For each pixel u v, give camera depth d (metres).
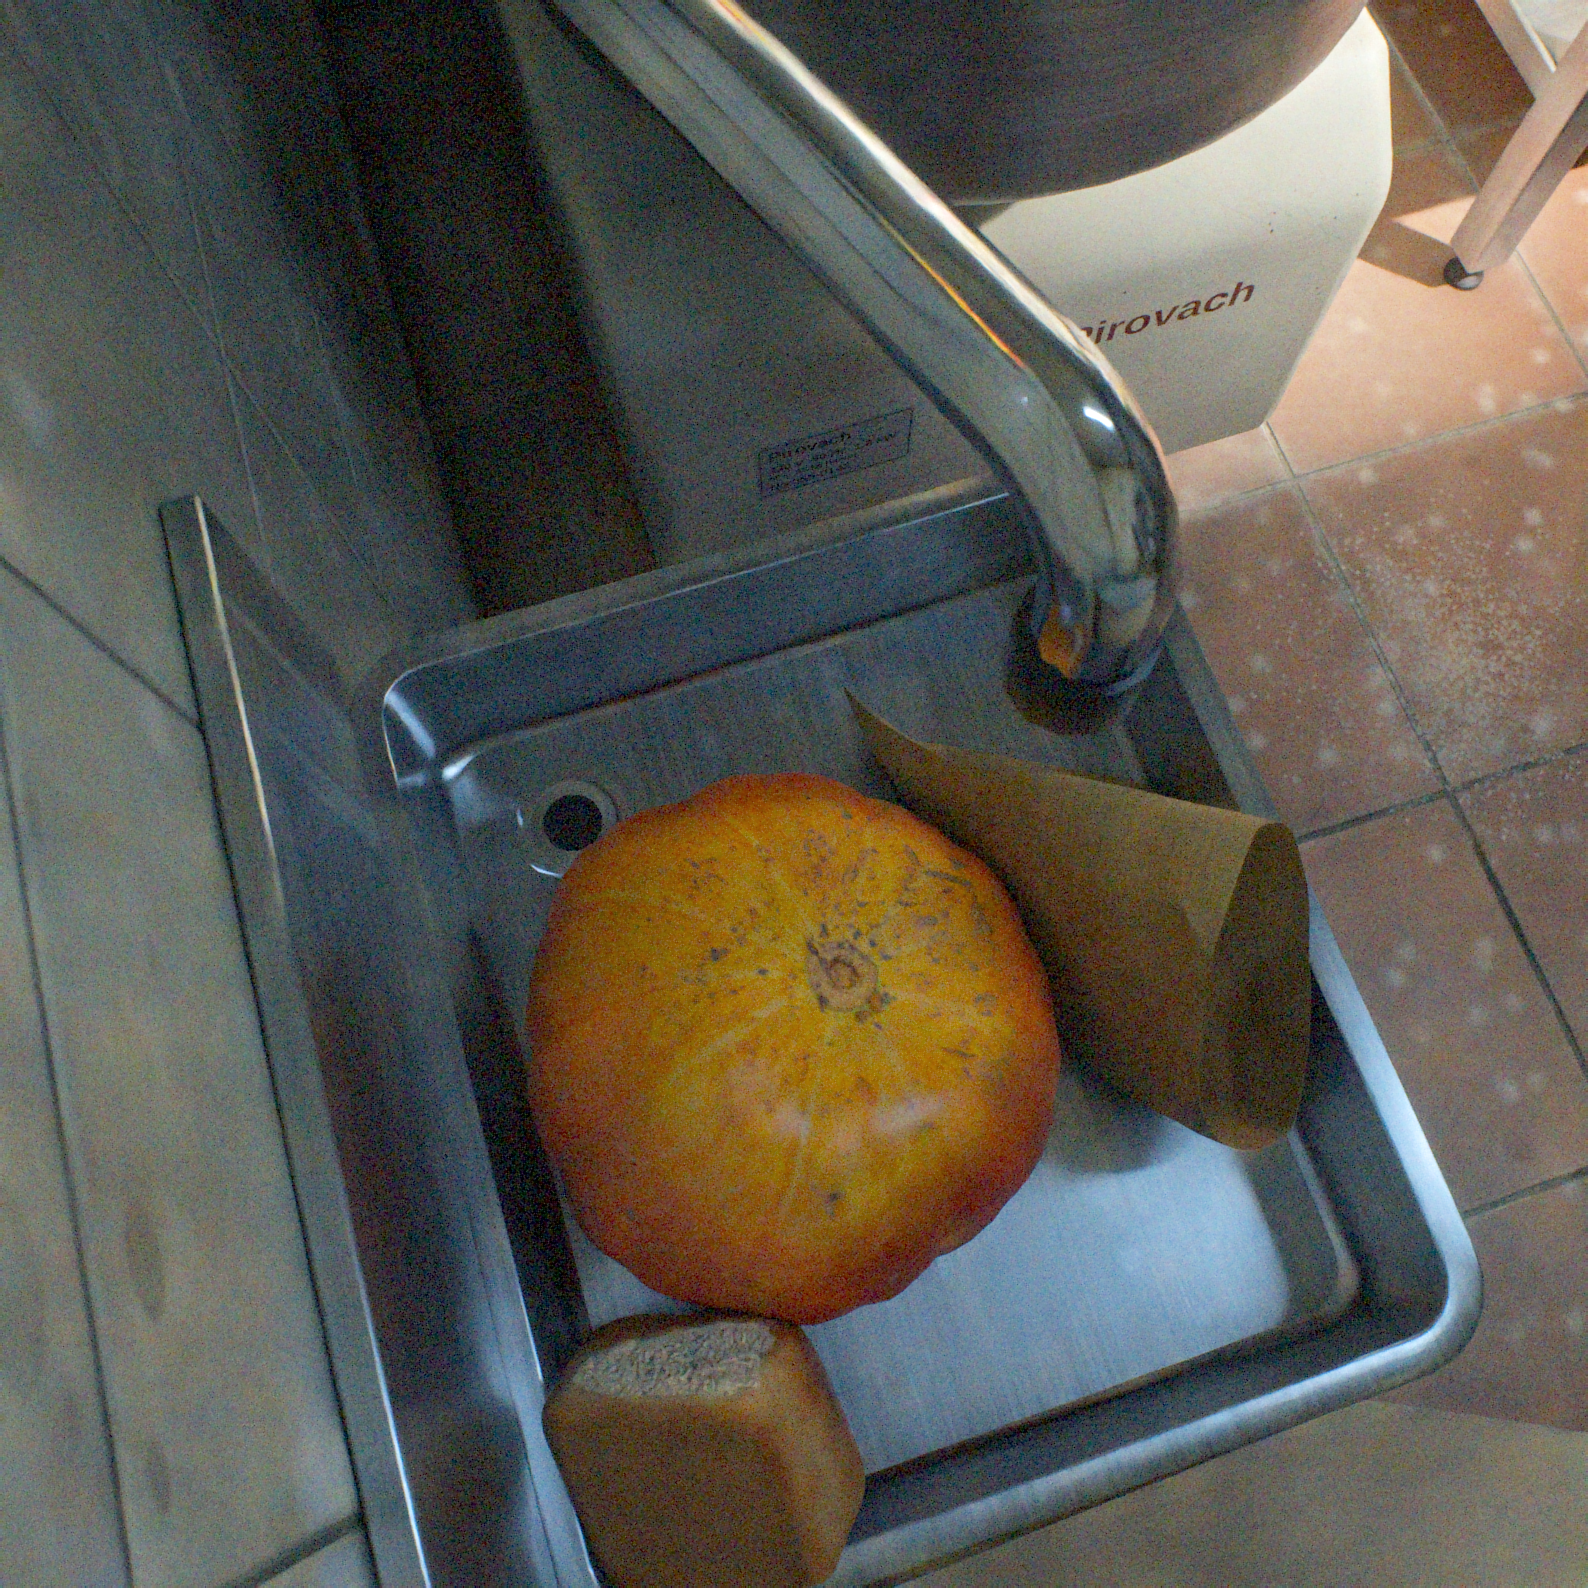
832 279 0.205
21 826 0.246
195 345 0.476
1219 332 0.917
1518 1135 1.005
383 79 1.324
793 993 0.410
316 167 0.970
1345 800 1.087
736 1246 0.387
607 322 0.771
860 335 0.801
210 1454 0.241
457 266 1.253
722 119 0.207
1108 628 0.208
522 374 1.216
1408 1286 0.449
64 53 0.425
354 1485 0.302
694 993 0.399
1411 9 1.347
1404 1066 1.021
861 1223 0.389
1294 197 0.819
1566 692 1.115
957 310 0.193
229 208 0.610
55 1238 0.214
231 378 0.515
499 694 0.528
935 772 0.480
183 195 0.526
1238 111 0.641
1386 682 1.119
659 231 0.752
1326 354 1.219
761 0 0.560
